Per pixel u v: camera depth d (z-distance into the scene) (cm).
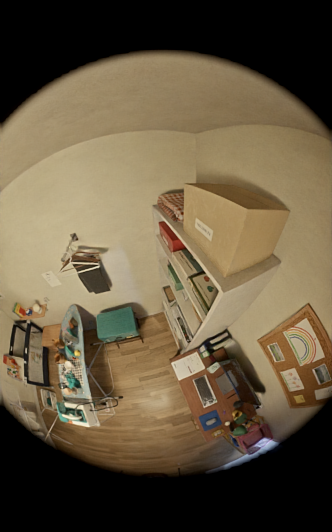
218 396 73.2
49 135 19.7
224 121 33.2
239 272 41.6
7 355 59.1
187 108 26.1
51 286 114.0
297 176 23.0
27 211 59.3
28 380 56.5
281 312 47.1
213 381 86.9
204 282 68.0
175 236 88.5
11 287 86.5
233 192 37.3
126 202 92.1
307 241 29.2
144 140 63.1
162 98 18.6
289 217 35.2
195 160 82.8
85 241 100.3
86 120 23.4
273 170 32.7
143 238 119.4
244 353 80.5
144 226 111.6
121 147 62.2
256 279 41.1
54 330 150.8
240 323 85.0
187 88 11.6
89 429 53.6
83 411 43.3
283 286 45.6
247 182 50.3
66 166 55.7
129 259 130.0
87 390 68.4
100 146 56.4
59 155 47.4
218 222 35.9
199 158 77.7
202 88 10.4
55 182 59.2
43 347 135.2
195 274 74.8
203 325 57.0
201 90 11.6
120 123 38.1
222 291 36.6
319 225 21.6
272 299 53.5
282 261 44.6
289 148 18.6
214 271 42.8
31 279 96.7
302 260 33.3
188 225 56.3
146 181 85.8
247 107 13.6
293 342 35.5
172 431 71.5
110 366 154.1
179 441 54.1
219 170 65.5
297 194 27.0
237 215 27.6
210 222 39.9
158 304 208.7
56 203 69.5
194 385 86.8
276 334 48.7
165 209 81.2
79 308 154.4
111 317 152.2
